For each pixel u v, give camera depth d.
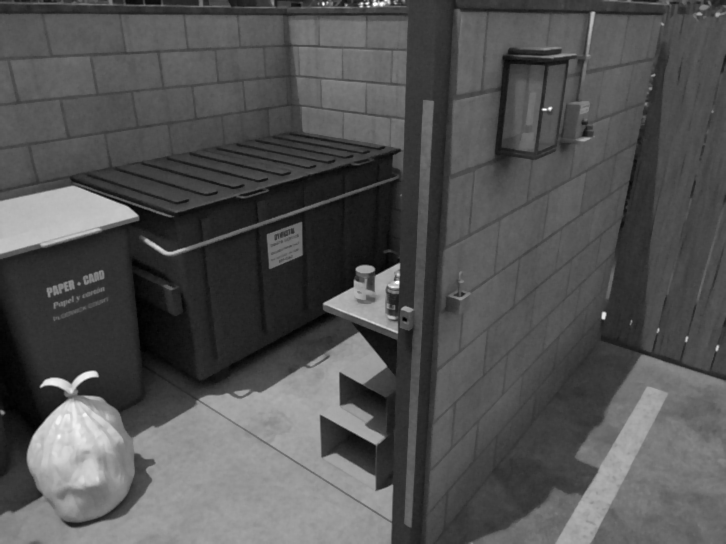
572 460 2.501
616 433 2.664
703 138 2.742
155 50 3.211
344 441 2.604
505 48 1.528
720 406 2.851
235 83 3.696
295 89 4.045
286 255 3.086
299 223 3.093
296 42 3.896
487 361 2.037
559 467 2.462
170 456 2.519
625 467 2.462
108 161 3.166
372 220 3.632
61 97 2.889
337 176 3.231
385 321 1.903
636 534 2.143
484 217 1.704
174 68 3.332
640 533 2.147
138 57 3.146
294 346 3.362
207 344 2.824
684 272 2.992
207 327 2.791
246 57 3.709
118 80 3.092
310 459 2.503
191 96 3.468
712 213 2.821
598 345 3.379
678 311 3.075
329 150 3.437
